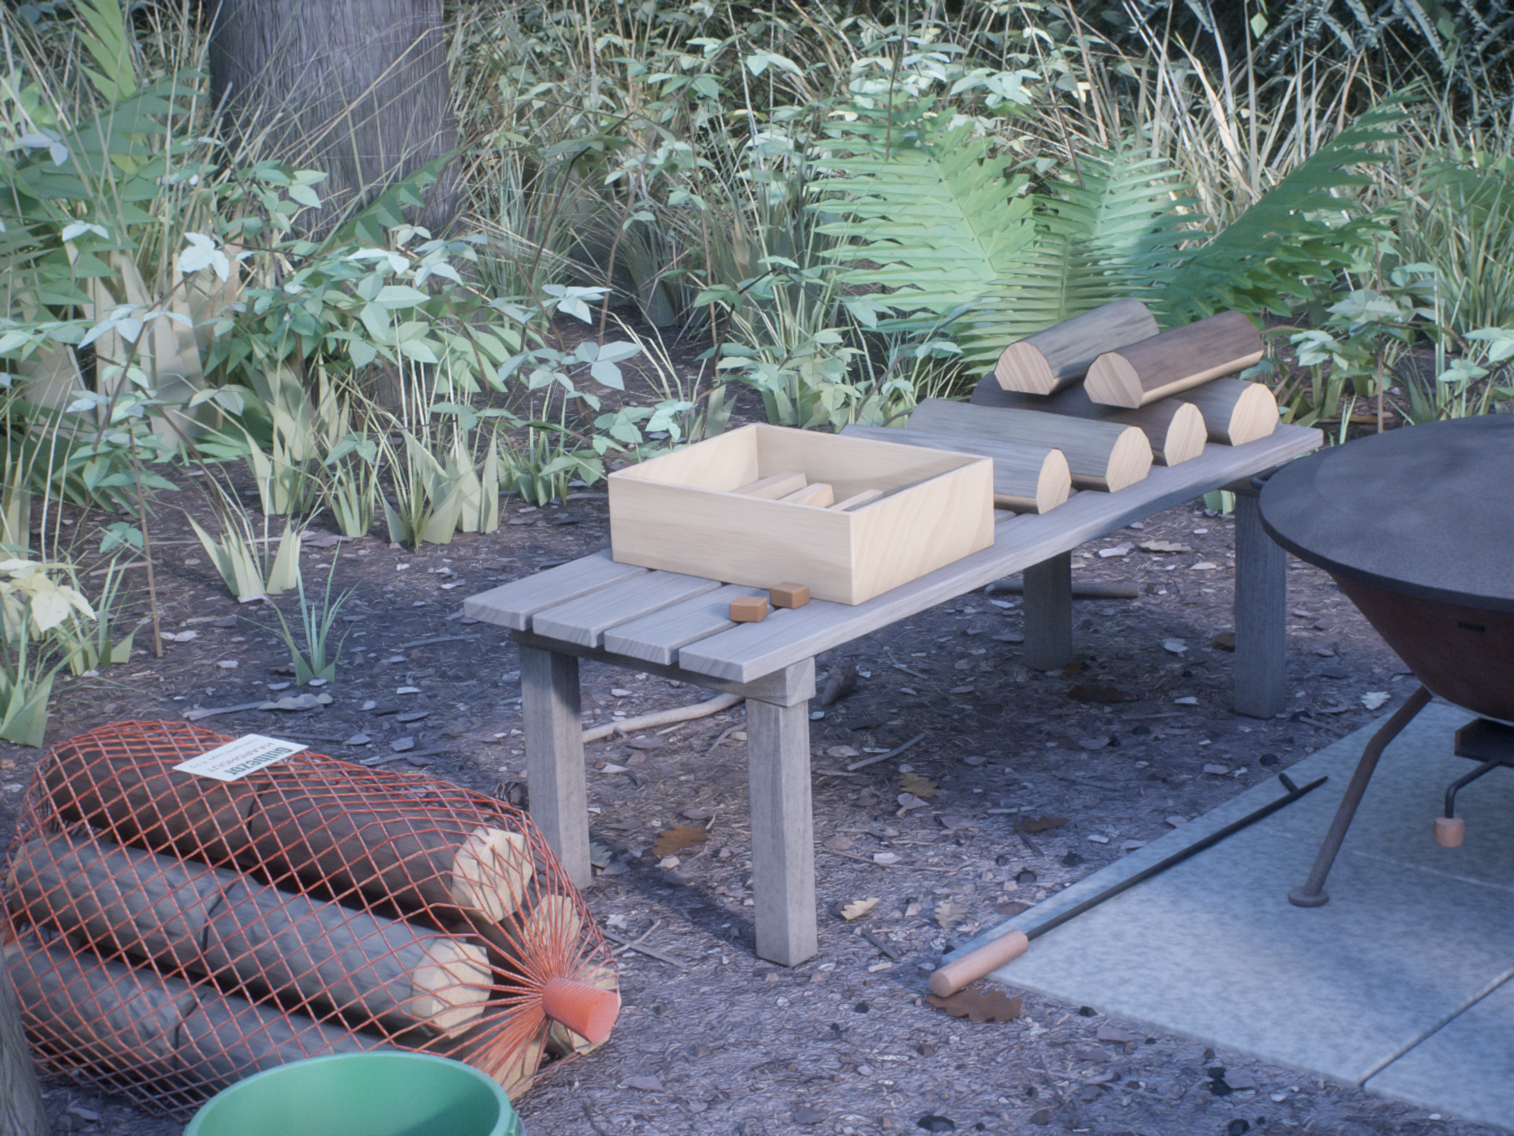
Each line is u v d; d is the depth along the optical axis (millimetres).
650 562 3066
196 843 2743
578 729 3072
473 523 4409
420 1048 2517
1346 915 2964
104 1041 2695
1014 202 5085
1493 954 2864
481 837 2574
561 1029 2693
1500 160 5193
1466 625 2655
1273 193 4684
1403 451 2902
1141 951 2903
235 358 4859
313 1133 2327
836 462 3191
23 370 4827
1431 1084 2617
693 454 3168
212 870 2653
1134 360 3337
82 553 4085
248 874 2709
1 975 2444
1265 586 3473
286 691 3748
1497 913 2954
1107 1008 2791
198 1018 2649
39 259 4928
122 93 5102
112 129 4879
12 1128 2398
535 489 4534
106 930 2743
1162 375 3358
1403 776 3316
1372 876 3053
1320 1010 2763
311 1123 2325
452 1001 2552
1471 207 4920
